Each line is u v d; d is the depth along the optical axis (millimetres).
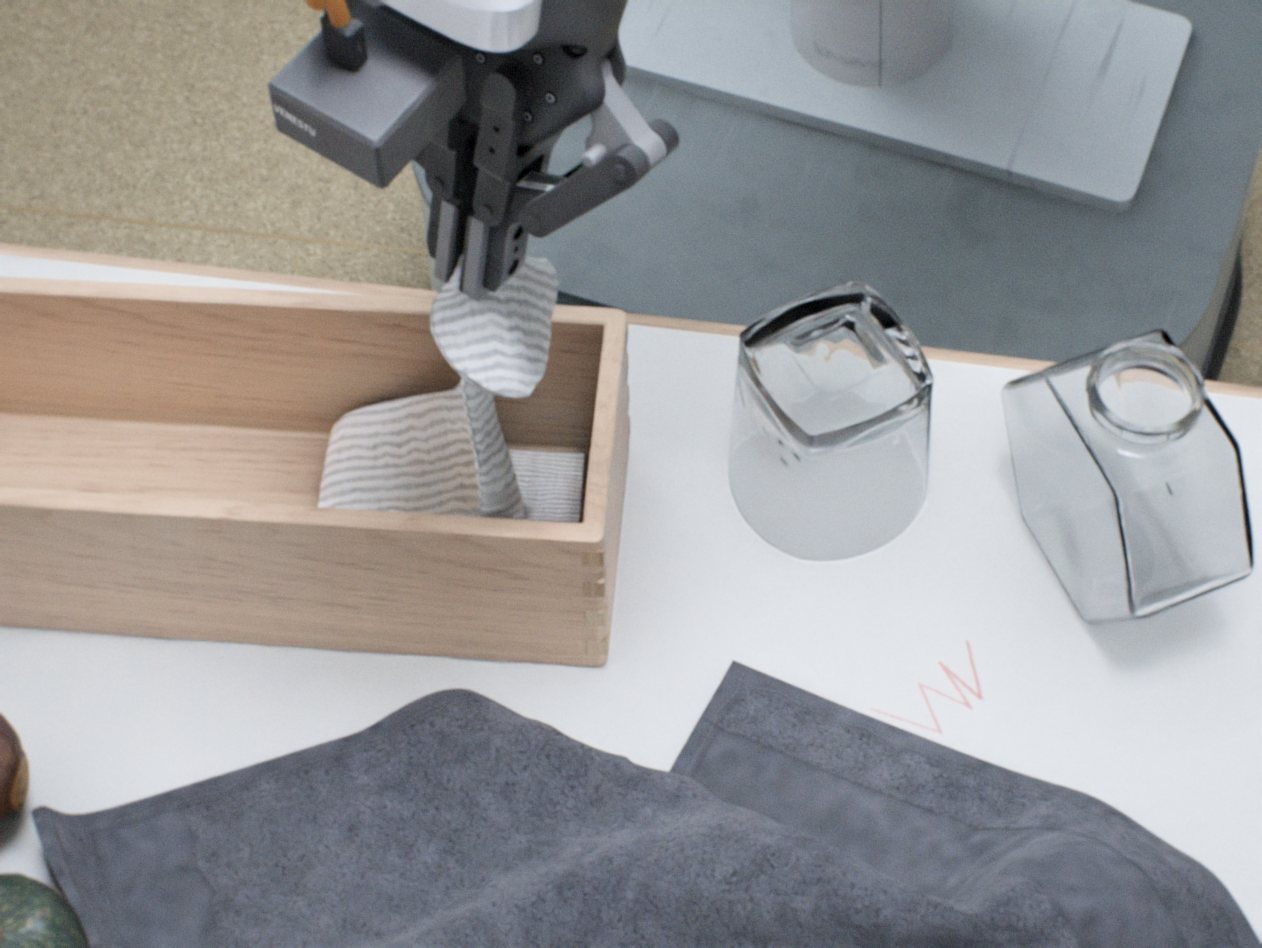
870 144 1569
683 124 1577
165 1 2047
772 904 1033
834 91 1577
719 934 1041
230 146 1968
